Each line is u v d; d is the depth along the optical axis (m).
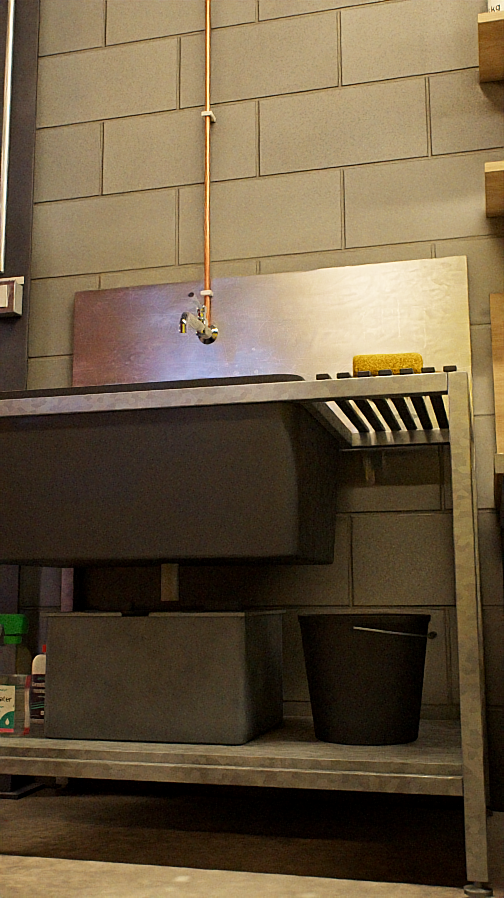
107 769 1.679
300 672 2.229
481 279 2.265
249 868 1.647
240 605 1.963
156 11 2.614
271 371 2.343
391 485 2.243
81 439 1.799
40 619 2.420
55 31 2.689
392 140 2.378
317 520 1.906
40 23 2.707
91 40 2.653
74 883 1.565
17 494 1.823
